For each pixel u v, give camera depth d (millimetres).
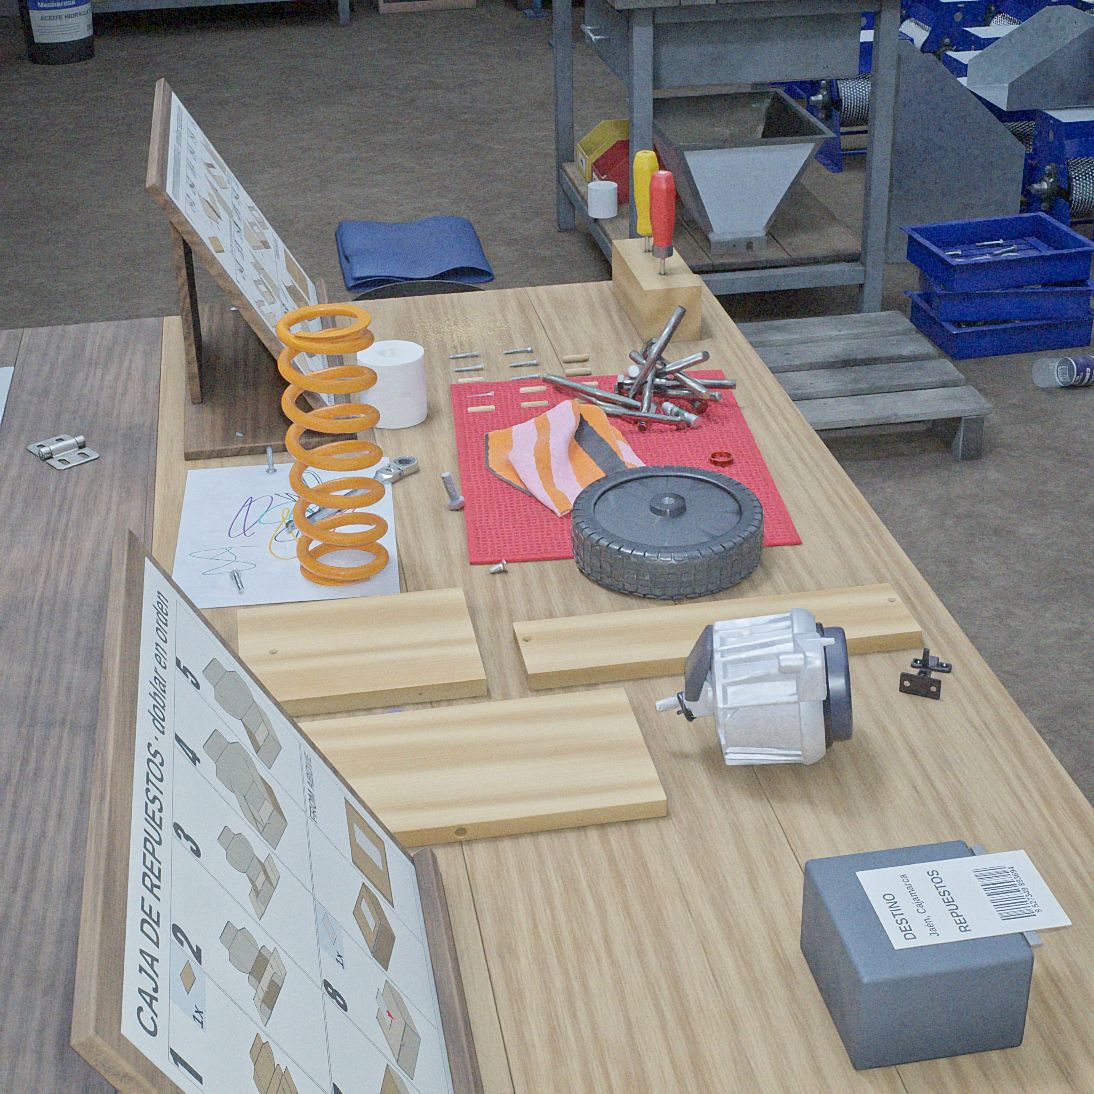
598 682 1499
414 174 5581
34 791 1379
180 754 965
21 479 1874
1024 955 1077
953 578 3237
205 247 1803
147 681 982
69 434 1973
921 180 4653
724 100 4413
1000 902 1120
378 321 2258
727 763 1386
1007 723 1431
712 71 3967
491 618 1597
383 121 6159
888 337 3957
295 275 2205
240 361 2118
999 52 4903
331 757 1383
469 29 7448
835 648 1341
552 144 5849
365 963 1042
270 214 5252
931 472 3626
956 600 3167
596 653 1510
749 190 4143
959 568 3270
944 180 4665
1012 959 1076
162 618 1062
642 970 1184
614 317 2251
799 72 4001
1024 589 3196
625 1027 1137
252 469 1879
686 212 4454
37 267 4884
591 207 4495
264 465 1887
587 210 4620
